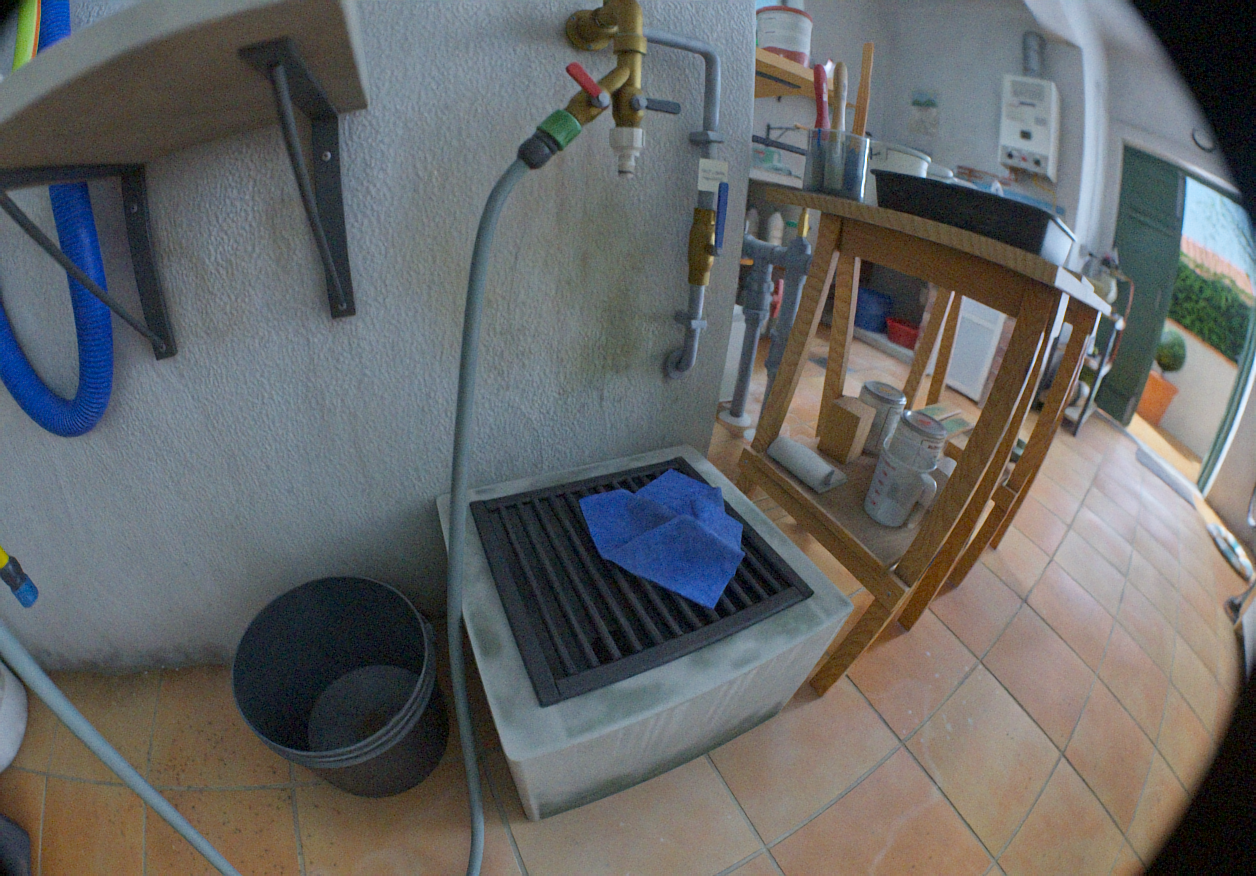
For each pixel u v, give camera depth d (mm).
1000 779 427
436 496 674
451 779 557
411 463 628
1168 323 1641
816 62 1834
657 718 403
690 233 576
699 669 433
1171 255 991
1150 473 1228
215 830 387
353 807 491
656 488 672
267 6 105
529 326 593
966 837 365
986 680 613
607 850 472
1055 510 1049
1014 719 517
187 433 469
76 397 331
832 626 480
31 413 299
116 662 563
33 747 315
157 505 490
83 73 71
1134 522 923
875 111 2119
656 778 569
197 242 370
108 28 65
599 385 684
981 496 537
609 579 833
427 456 634
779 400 766
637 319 649
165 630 589
